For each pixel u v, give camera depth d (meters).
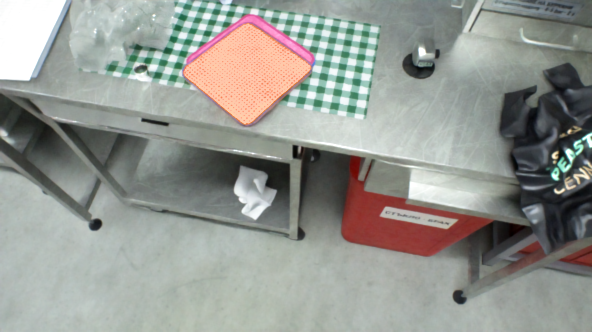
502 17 0.749
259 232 1.546
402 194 0.789
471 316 1.420
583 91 0.686
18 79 0.726
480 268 1.497
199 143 0.909
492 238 1.550
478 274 1.347
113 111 0.722
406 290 1.457
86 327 1.383
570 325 1.409
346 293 1.449
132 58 0.756
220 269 1.481
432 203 0.722
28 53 0.754
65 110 0.895
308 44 0.778
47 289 1.437
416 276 1.480
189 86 0.729
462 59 0.769
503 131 0.683
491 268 1.497
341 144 0.680
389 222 1.243
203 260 1.494
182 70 0.737
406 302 1.438
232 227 1.553
